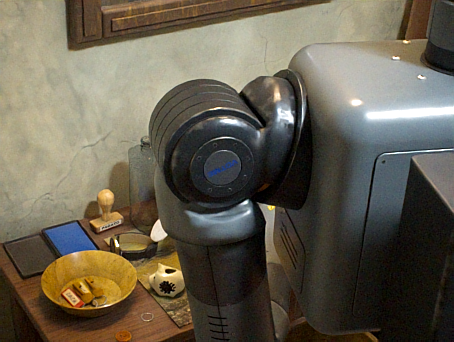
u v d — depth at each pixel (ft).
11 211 4.982
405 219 2.241
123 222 5.277
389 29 6.035
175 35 5.057
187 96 2.487
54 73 4.725
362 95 2.291
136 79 5.047
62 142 4.958
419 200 2.146
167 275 4.607
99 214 5.341
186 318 4.517
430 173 2.111
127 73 4.992
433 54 2.464
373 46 2.595
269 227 3.719
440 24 2.403
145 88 5.113
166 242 5.099
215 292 2.664
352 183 2.311
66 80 4.788
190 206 2.480
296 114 2.457
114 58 4.896
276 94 2.451
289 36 5.550
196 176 2.395
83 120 4.971
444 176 2.102
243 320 2.747
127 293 4.497
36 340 5.212
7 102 4.646
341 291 2.500
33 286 4.701
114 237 4.888
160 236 4.917
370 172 2.297
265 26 5.400
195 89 2.514
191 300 2.769
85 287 4.646
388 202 2.357
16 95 4.657
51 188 5.064
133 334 4.406
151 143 2.584
